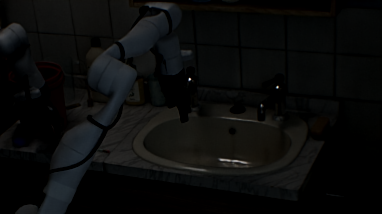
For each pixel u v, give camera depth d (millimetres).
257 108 2733
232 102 2794
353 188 2778
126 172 2552
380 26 2462
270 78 2709
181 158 2789
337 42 2546
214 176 2425
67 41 2994
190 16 2724
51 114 2559
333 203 2791
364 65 2545
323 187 2605
